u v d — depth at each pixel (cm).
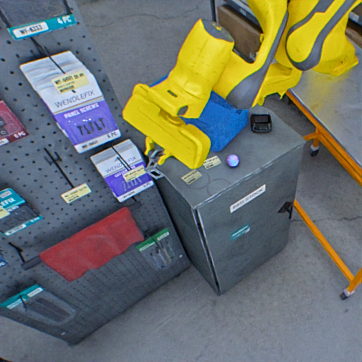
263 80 72.4
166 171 95.1
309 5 75.9
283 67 93.0
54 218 90.2
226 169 97.6
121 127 85.3
